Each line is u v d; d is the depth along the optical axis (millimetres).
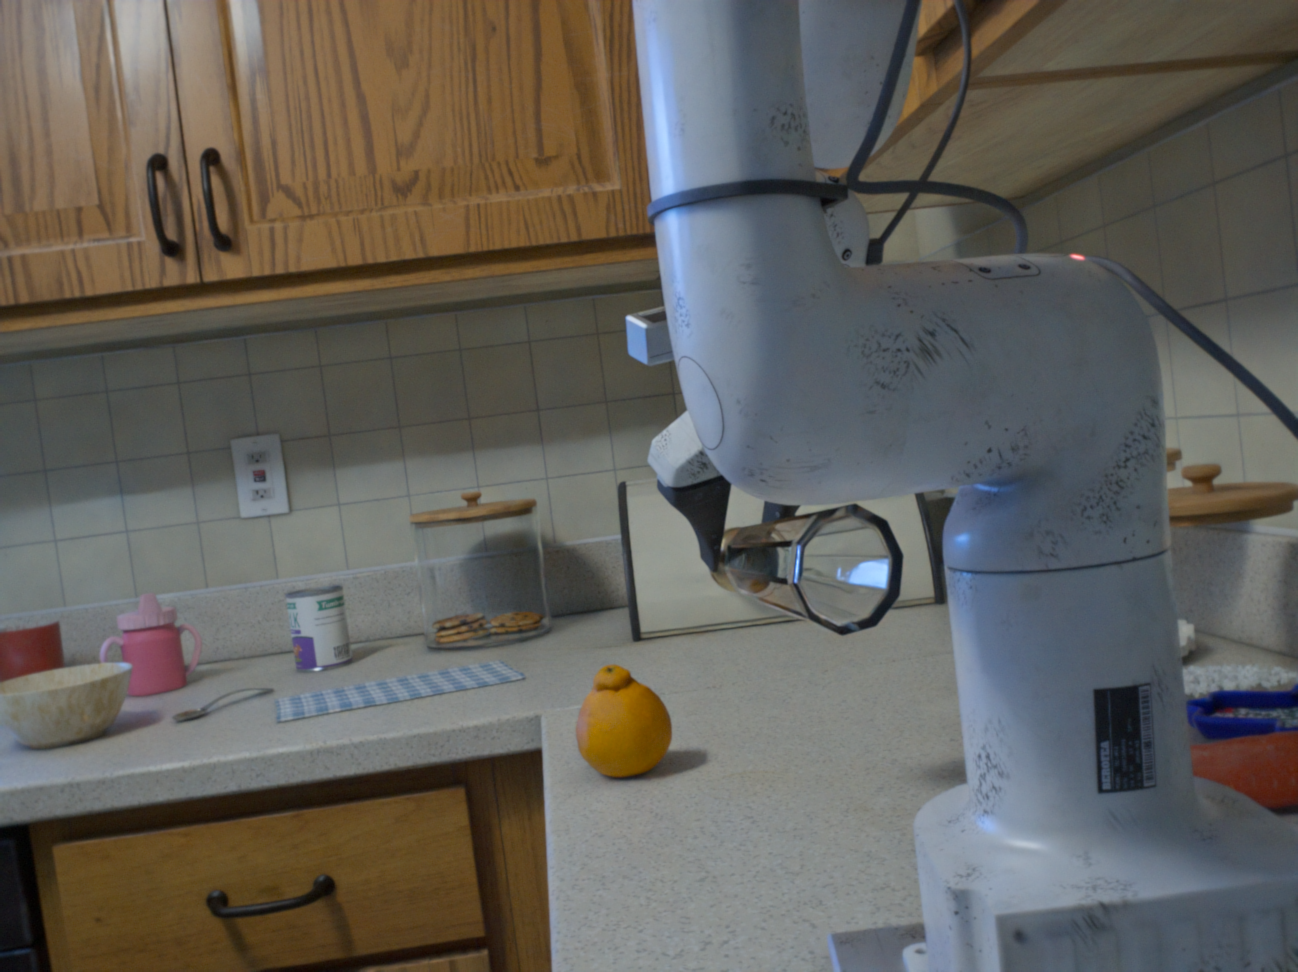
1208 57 864
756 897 623
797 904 607
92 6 1363
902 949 518
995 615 415
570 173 1425
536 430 1742
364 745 1112
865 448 377
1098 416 398
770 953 554
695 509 684
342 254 1396
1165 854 396
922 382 376
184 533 1698
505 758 1159
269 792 1140
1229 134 984
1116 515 400
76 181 1364
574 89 1418
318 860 1126
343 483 1717
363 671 1472
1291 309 934
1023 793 415
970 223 1585
